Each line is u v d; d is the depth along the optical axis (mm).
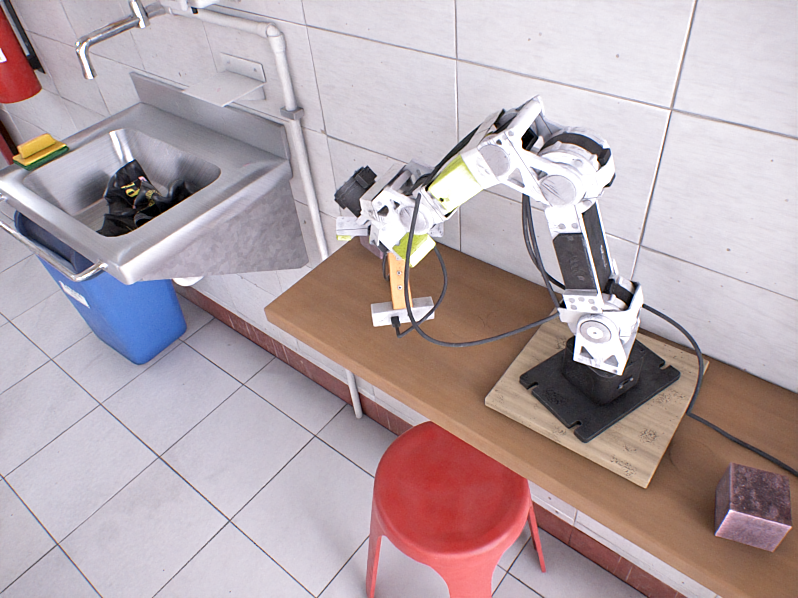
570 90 779
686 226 786
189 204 1181
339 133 1131
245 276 1807
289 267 1446
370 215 797
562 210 662
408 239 747
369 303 1021
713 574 663
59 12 1580
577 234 670
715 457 762
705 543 688
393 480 1170
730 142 689
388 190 760
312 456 1744
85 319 2092
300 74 1104
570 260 697
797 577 653
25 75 1804
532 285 1017
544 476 768
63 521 1666
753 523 652
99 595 1511
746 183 704
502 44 803
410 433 1241
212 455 1777
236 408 1893
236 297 1954
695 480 743
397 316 883
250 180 1224
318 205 1323
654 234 824
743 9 606
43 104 2061
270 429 1824
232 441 1806
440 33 857
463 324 967
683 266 824
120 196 1375
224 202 1182
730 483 673
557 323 928
